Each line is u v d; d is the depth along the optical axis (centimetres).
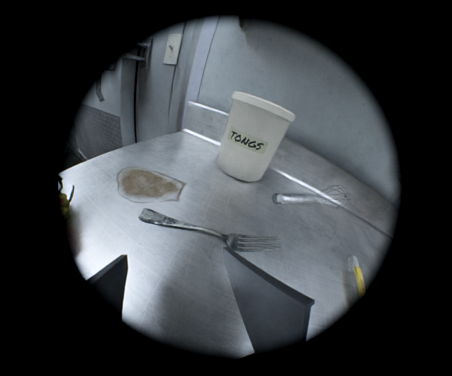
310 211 27.7
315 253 18.3
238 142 23.7
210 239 15.5
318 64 23.5
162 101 44.5
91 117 53.4
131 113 48.9
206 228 15.2
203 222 17.2
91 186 14.6
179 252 13.0
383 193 31.4
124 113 45.6
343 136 30.2
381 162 28.0
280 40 23.4
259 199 25.3
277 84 30.3
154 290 9.3
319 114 30.2
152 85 42.0
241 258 6.8
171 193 19.4
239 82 33.3
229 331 8.3
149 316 7.5
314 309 11.0
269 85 31.1
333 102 27.1
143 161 23.3
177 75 37.4
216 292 11.0
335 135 31.1
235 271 6.8
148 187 18.6
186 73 36.0
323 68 23.6
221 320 9.0
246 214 20.9
